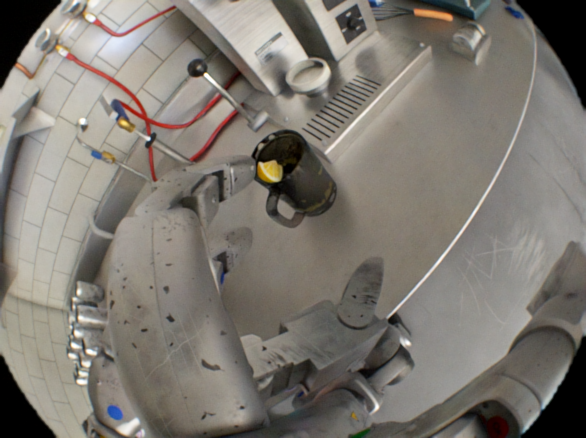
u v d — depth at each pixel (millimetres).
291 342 76
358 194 381
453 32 366
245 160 151
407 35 425
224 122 584
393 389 934
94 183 619
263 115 435
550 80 703
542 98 796
